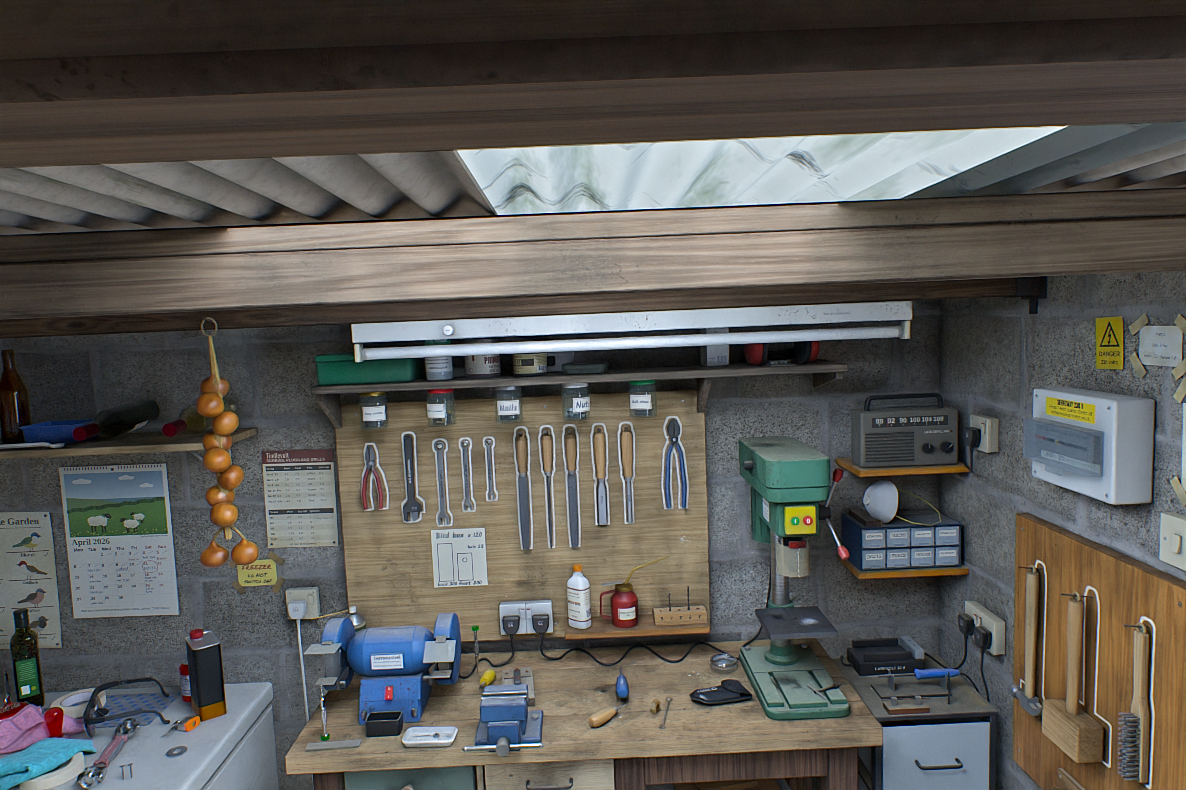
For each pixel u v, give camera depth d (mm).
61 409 2169
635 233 942
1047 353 1691
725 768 1811
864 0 99
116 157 136
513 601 2184
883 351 2190
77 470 2182
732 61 100
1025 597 1712
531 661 2163
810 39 99
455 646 1986
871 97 118
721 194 948
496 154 752
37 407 2168
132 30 97
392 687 1874
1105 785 1514
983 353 1959
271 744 2149
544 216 938
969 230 945
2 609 2218
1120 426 1379
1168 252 952
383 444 2134
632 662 2128
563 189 891
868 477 2225
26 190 748
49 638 2228
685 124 130
